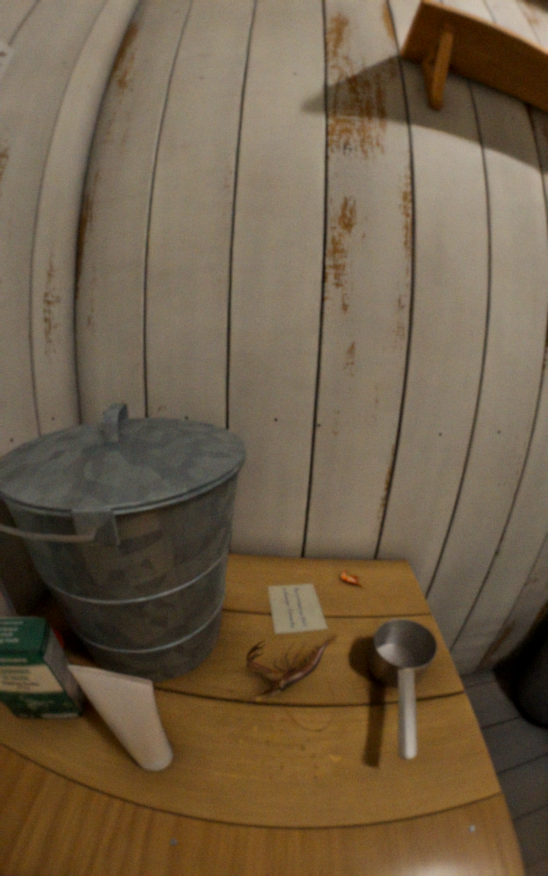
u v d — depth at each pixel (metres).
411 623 0.358
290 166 0.378
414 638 0.357
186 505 0.238
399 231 0.400
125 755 0.210
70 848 0.093
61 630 0.351
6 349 0.327
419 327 0.443
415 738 0.207
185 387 0.493
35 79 0.175
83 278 0.443
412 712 0.236
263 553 0.577
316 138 0.359
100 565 0.218
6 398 0.339
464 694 0.281
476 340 0.441
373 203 0.389
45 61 0.165
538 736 0.432
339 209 0.397
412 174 0.369
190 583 0.271
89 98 0.298
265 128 0.356
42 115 0.231
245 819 0.164
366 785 0.195
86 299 0.454
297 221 0.407
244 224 0.412
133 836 0.128
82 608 0.240
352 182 0.381
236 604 0.451
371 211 0.394
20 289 0.329
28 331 0.363
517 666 0.671
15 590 0.345
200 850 0.128
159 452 0.269
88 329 0.470
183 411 0.505
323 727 0.265
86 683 0.171
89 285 0.447
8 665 0.191
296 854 0.129
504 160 0.332
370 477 0.520
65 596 0.238
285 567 0.542
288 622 0.420
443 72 0.243
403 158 0.358
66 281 0.425
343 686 0.317
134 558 0.226
